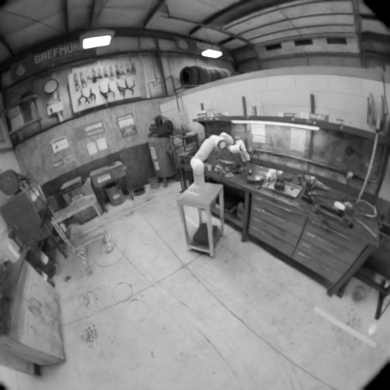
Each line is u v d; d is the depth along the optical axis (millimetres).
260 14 1614
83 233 2802
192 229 2500
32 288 983
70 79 2262
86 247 2407
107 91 2883
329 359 387
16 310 557
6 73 1125
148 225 2775
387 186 631
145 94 3644
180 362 833
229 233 2266
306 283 1222
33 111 1915
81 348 861
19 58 1164
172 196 3603
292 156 1601
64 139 2782
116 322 1226
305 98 1155
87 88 2607
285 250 1456
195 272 1771
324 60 2051
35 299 894
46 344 603
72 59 2116
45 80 1968
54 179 2920
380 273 698
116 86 2983
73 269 1939
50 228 2030
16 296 667
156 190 4037
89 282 1727
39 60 1538
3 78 1131
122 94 3116
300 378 382
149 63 3266
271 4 1267
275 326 954
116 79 2901
